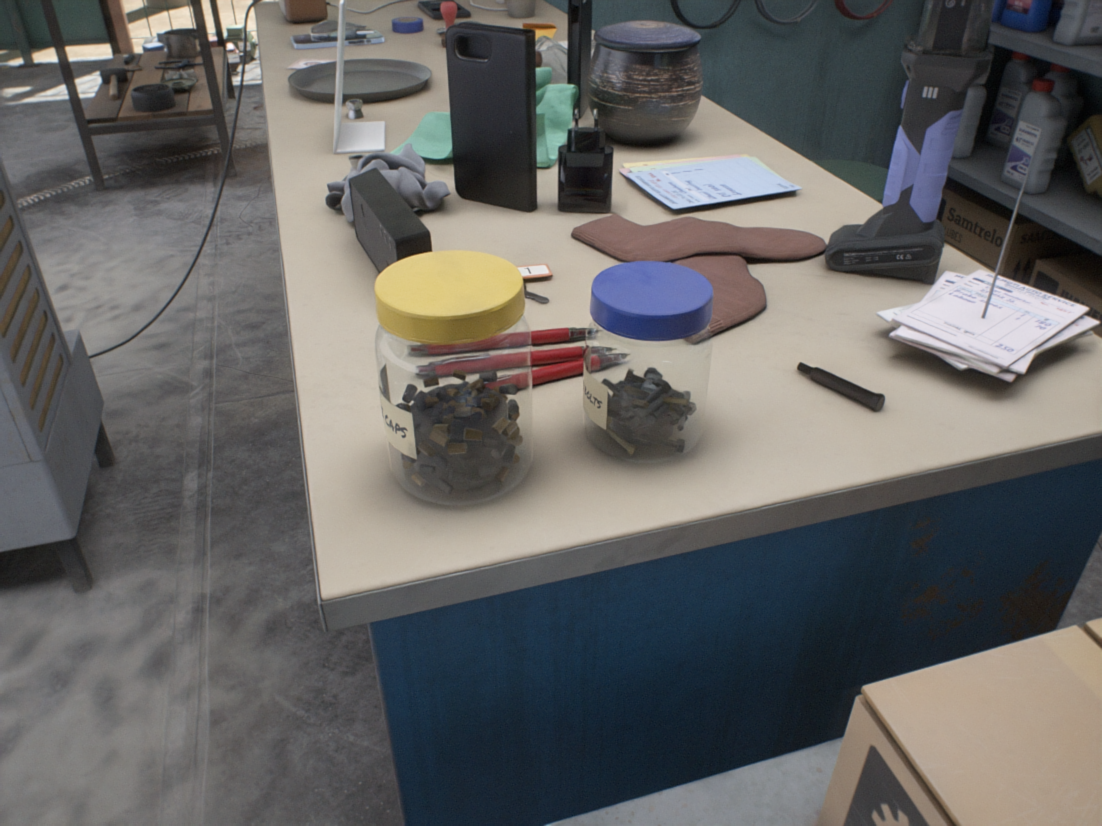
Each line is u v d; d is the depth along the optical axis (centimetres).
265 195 336.4
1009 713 40.2
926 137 67.0
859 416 56.5
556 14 169.3
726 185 89.6
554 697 56.5
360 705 144.4
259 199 333.0
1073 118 221.0
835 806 46.0
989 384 59.7
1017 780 37.4
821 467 52.1
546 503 49.4
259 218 317.4
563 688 56.3
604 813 49.9
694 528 48.5
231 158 349.8
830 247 74.0
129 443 204.1
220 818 127.9
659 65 95.1
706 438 54.5
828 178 93.4
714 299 68.2
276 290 269.6
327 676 149.2
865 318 67.5
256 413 214.4
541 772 60.6
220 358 236.0
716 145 102.5
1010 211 226.5
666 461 52.6
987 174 223.5
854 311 68.5
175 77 376.9
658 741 62.9
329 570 45.0
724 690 61.9
